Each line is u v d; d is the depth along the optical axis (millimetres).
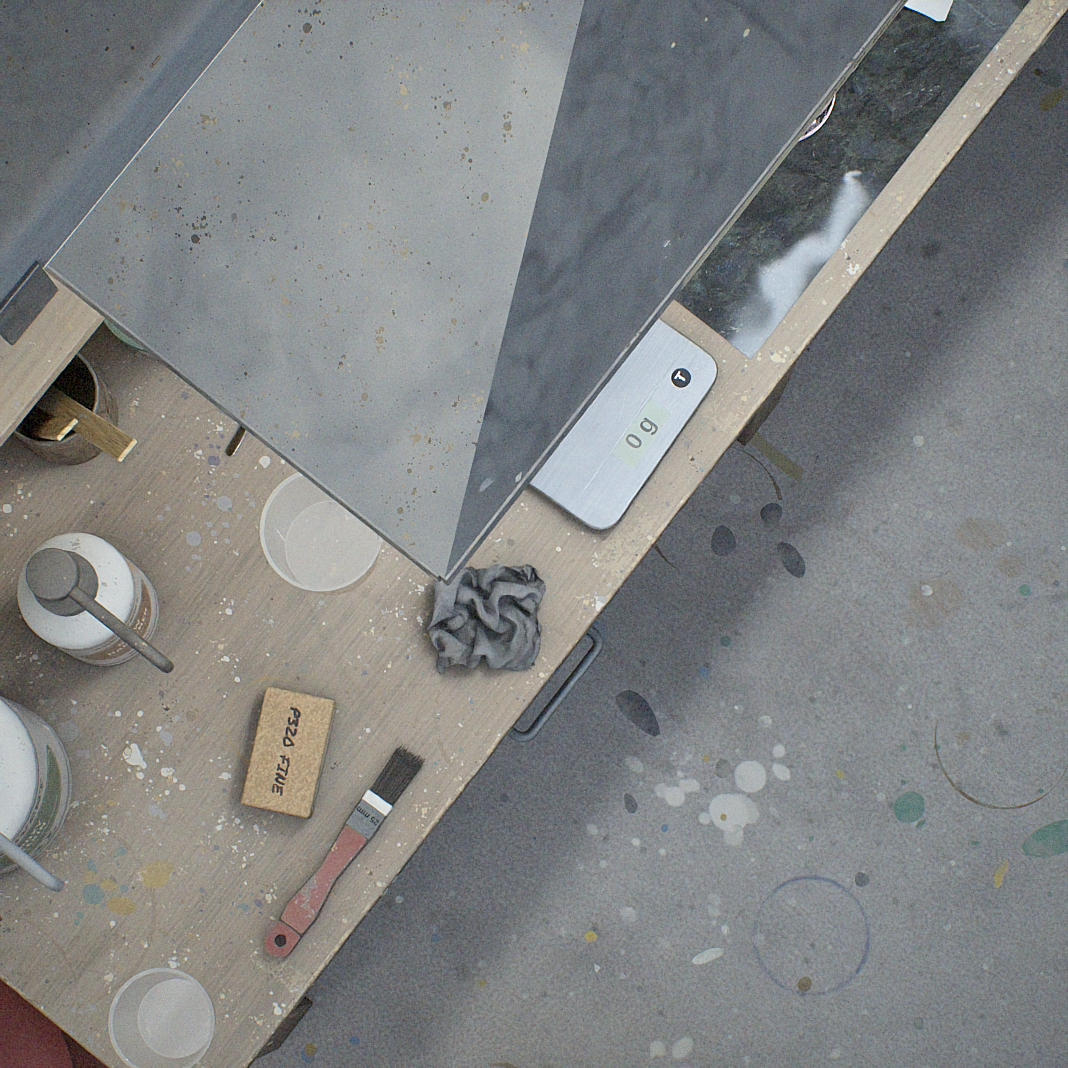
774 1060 3336
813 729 3390
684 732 3389
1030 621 3408
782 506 3427
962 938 3356
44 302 911
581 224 1655
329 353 1710
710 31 1652
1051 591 3413
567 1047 3338
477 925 3358
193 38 871
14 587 2508
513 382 1688
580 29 1555
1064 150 3488
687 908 3360
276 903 2469
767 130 1757
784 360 2536
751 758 3385
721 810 3376
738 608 3410
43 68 861
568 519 2516
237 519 2516
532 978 3349
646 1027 3341
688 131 1690
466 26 1580
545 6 1555
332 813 2480
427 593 2507
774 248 2549
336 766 2486
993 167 3485
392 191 1645
